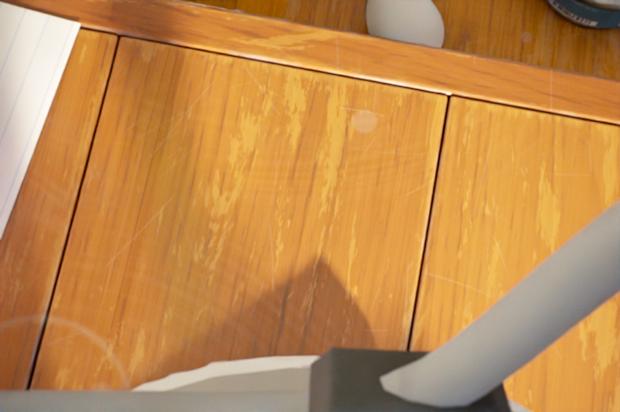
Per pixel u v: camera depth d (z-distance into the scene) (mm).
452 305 353
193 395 57
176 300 350
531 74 377
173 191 360
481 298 354
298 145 366
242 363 80
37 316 347
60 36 373
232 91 371
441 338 350
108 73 372
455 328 351
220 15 378
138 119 367
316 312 351
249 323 349
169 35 375
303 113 370
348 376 57
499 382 53
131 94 369
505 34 587
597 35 589
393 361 58
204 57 374
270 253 356
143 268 353
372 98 372
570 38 588
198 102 369
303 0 588
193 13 378
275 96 371
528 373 348
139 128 366
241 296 351
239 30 377
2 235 353
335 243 357
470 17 589
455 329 351
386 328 350
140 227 356
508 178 366
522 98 374
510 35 587
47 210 356
